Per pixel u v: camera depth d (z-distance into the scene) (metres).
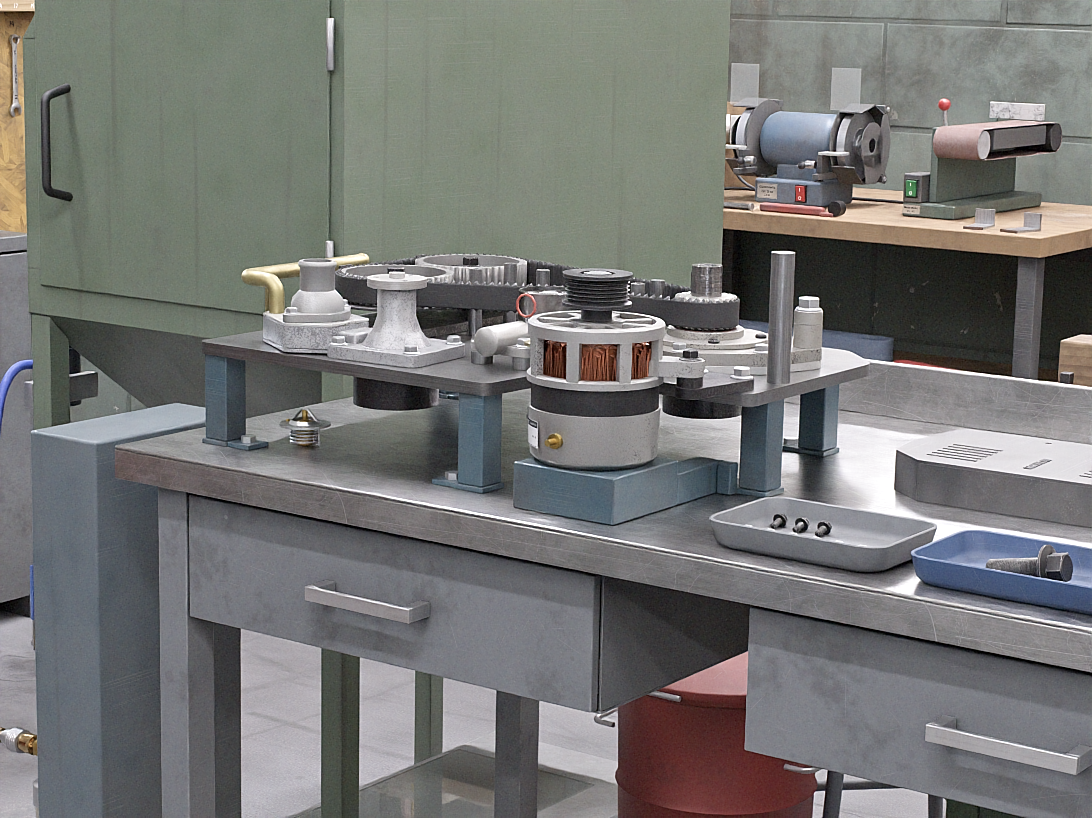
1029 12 5.223
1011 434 2.288
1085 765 1.786
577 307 2.062
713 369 2.208
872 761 1.914
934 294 5.460
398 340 2.244
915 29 5.393
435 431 2.449
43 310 3.072
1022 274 4.577
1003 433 2.292
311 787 3.861
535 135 3.034
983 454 2.189
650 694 2.947
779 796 2.977
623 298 2.072
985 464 2.144
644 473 2.075
